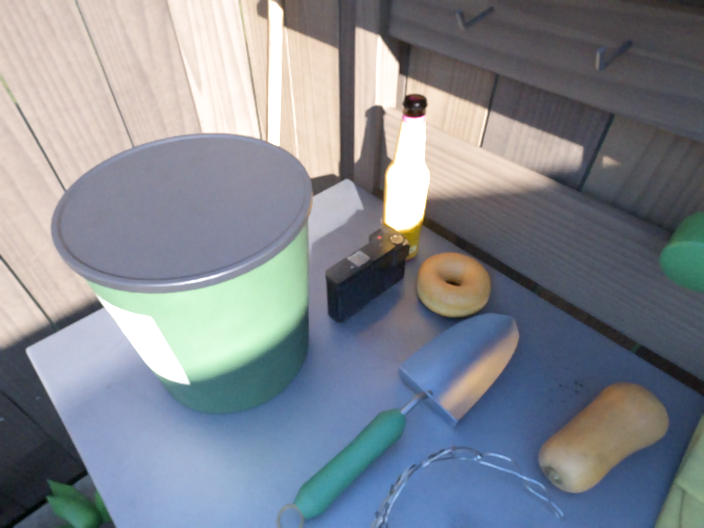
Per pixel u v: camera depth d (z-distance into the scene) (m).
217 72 0.922
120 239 0.343
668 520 0.401
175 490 0.423
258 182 0.396
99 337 0.545
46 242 0.866
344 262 0.531
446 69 0.607
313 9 0.739
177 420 0.471
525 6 0.447
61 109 0.768
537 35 0.452
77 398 0.489
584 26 0.418
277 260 0.353
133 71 0.813
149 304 0.331
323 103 0.839
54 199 0.835
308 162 0.979
